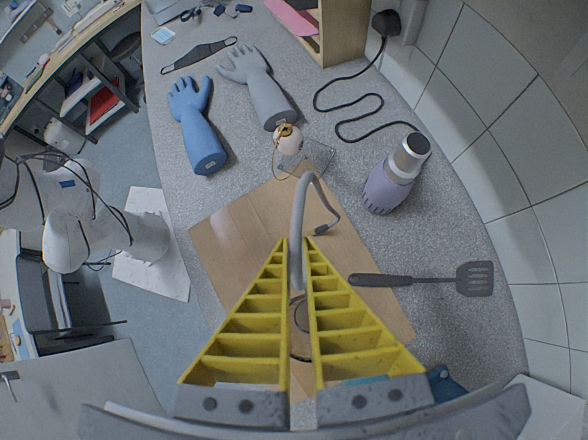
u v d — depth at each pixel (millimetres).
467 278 401
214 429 55
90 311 1428
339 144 497
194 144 467
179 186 519
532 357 309
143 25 752
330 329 96
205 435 53
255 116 536
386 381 61
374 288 422
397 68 458
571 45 90
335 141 499
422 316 402
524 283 328
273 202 480
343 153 491
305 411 384
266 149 513
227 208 488
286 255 127
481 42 222
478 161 367
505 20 160
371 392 59
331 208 297
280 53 580
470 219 429
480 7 181
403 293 417
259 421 53
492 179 348
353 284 416
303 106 528
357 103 516
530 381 273
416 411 55
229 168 513
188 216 500
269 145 514
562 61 111
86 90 1277
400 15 306
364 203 442
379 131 494
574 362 176
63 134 1509
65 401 602
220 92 568
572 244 195
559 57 117
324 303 103
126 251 611
